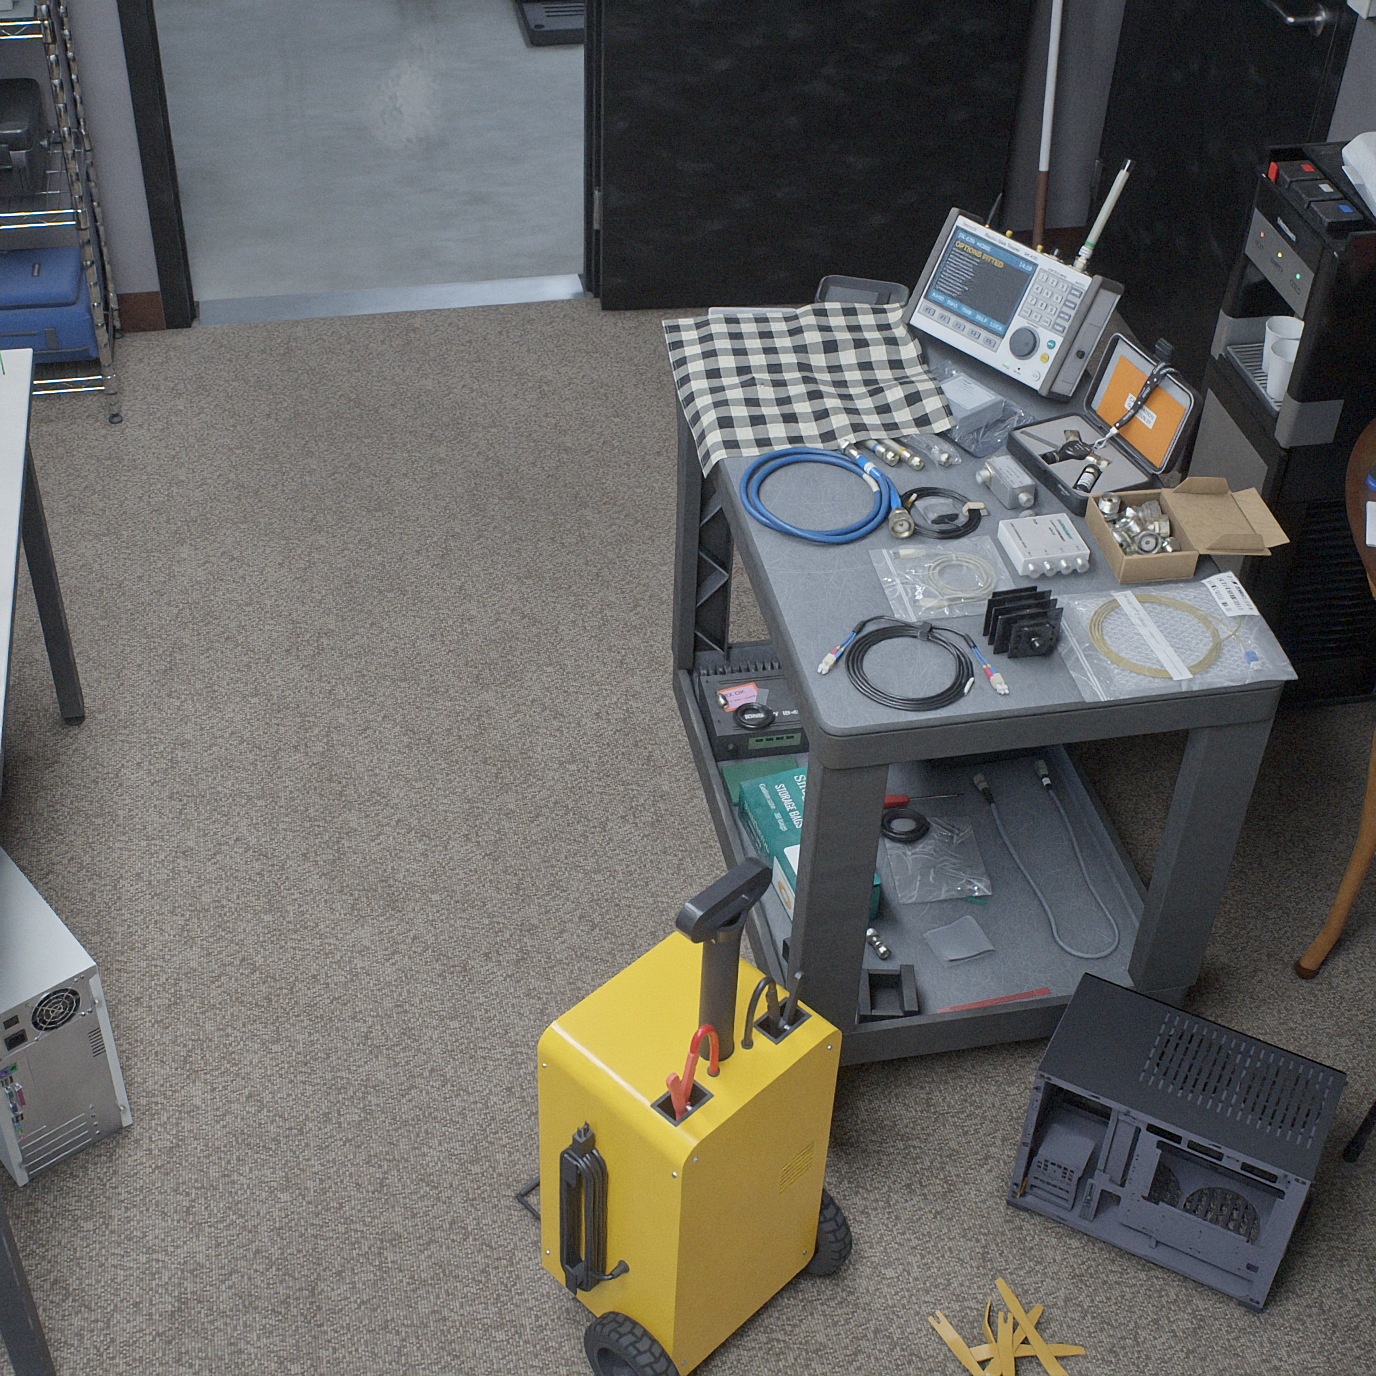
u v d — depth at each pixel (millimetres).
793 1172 2617
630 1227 2528
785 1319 2819
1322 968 3353
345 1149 3015
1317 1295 2875
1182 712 2608
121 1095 2987
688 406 3089
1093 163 5010
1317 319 3271
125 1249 2872
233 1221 2913
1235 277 3533
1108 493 2828
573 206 5334
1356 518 3040
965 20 4551
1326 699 3854
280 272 5018
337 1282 2842
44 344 4387
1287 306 3581
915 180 4793
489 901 3410
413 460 4407
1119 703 2573
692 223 4790
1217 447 3670
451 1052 3161
